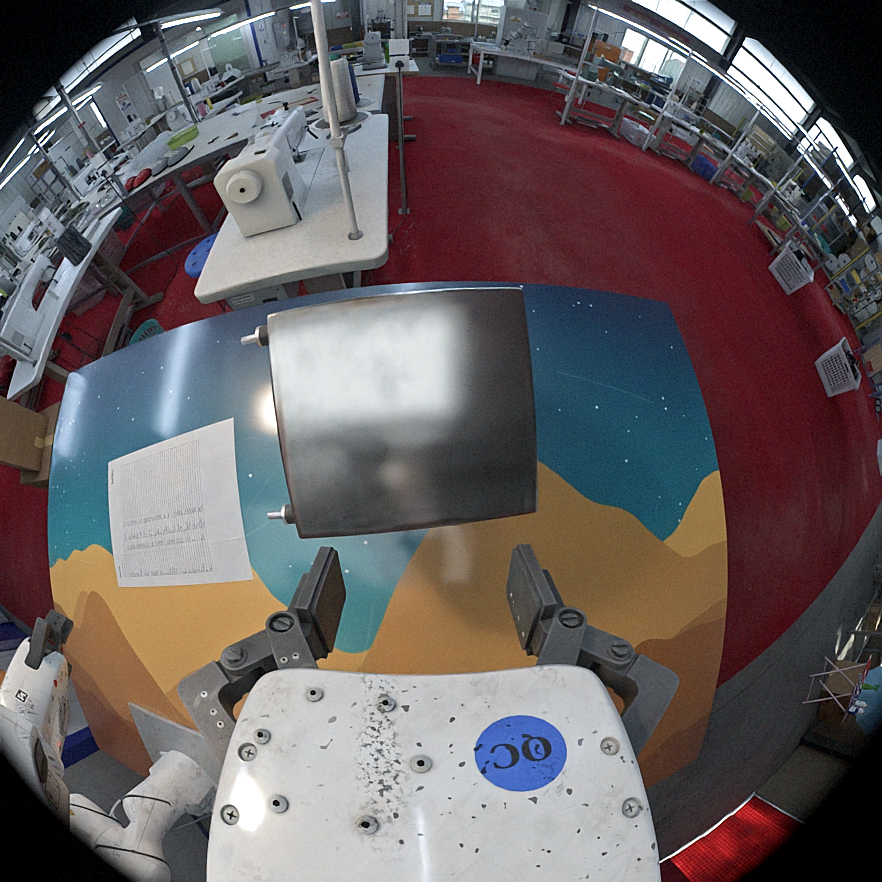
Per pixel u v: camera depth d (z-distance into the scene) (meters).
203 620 0.434
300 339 0.247
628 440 0.538
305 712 0.054
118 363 0.545
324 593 0.109
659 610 0.465
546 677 0.066
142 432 0.508
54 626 0.108
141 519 0.466
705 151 3.294
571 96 1.876
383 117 0.895
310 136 0.848
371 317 0.249
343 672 0.070
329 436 0.263
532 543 0.492
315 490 0.270
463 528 0.495
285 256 0.651
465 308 0.253
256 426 0.520
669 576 0.481
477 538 0.492
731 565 1.236
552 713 0.054
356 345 0.252
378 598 0.465
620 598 0.472
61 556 0.416
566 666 0.069
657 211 1.924
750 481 1.356
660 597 0.471
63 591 0.393
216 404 0.527
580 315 0.598
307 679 0.065
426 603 0.466
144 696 0.365
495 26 2.597
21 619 0.804
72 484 0.466
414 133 2.022
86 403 0.517
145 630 0.411
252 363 0.548
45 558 1.029
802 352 1.726
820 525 1.296
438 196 1.728
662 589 0.475
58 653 0.089
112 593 0.419
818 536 1.273
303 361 0.250
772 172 3.091
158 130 1.986
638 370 0.575
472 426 0.271
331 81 0.258
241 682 0.073
